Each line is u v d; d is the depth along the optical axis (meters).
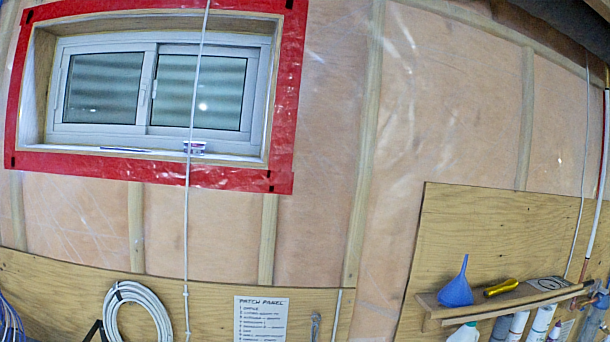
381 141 0.936
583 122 1.040
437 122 0.930
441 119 0.927
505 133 0.973
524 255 1.050
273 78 0.840
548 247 1.073
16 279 0.771
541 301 0.886
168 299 0.867
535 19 0.945
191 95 1.442
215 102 1.452
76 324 0.830
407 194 0.963
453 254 0.987
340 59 0.859
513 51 0.943
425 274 0.980
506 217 1.005
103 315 0.792
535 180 1.039
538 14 0.750
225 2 0.786
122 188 0.827
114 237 0.838
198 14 0.790
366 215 0.941
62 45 0.861
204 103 1.455
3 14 0.655
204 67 1.427
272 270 0.922
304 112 0.865
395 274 1.004
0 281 0.758
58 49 0.860
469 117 0.941
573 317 1.209
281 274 0.934
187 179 0.835
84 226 0.810
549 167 1.035
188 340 0.895
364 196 0.929
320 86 0.866
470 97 0.931
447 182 0.964
